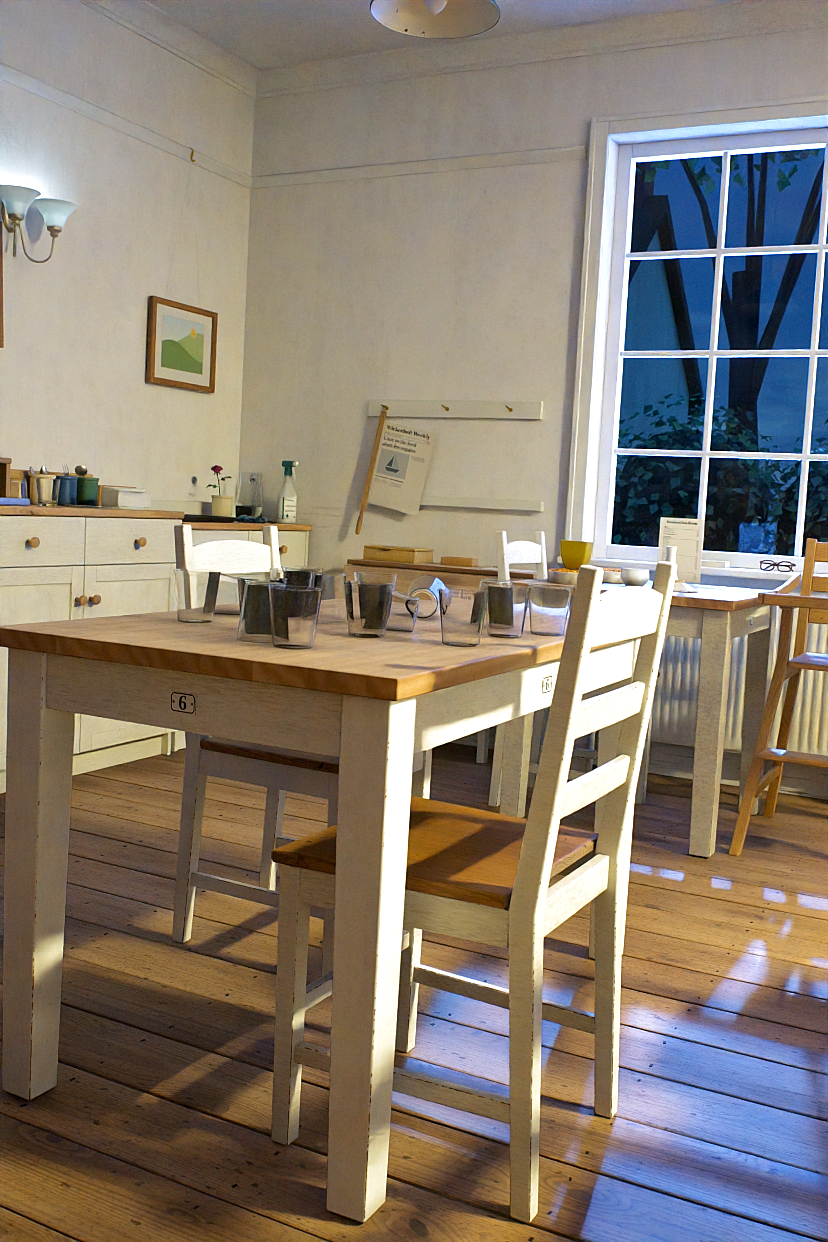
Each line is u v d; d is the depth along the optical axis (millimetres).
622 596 1622
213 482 5174
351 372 5033
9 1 3931
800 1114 1949
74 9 4193
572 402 4590
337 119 4992
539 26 4443
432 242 4823
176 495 4959
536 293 4631
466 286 4766
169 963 2437
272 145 5148
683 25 4270
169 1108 1858
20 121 4027
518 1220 1616
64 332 4306
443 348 4829
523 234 4641
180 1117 1833
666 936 2753
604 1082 1896
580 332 4530
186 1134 1784
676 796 4165
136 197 4574
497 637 2018
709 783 3384
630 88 4411
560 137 4548
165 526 4219
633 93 4407
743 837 3449
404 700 1539
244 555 2688
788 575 4207
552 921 1665
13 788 1814
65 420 4352
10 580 3595
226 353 5171
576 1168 1748
